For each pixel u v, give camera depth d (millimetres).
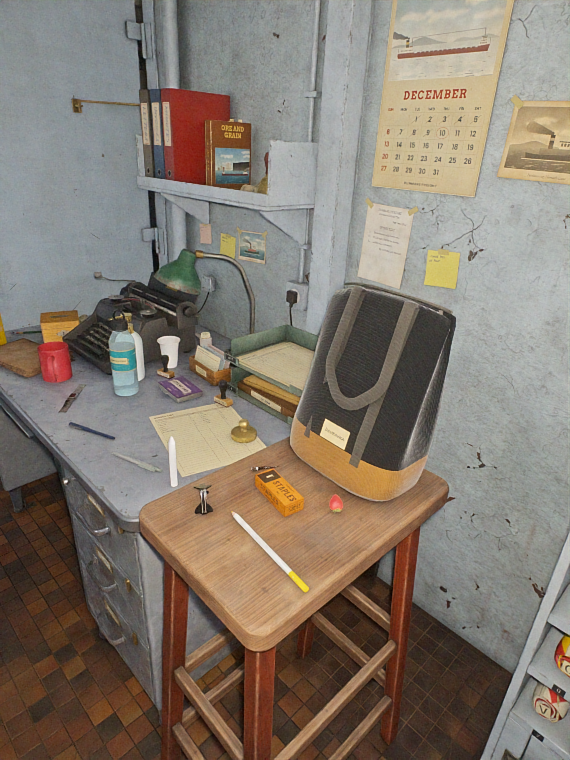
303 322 1677
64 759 1199
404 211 1290
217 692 1181
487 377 1252
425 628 1579
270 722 787
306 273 1604
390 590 1709
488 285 1185
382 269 1389
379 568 1744
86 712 1299
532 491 1250
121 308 1631
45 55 1663
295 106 1451
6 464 1871
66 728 1262
